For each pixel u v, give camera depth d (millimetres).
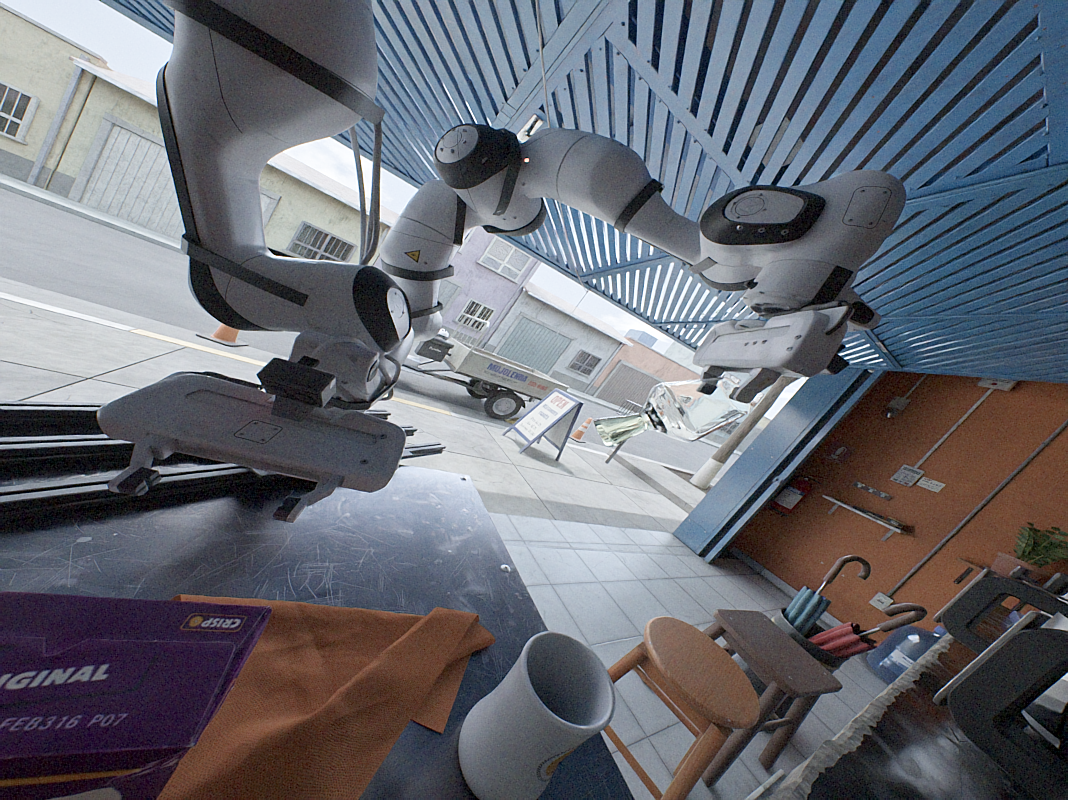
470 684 356
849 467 2693
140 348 2218
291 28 212
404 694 316
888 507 2439
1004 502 2088
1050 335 1419
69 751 106
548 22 882
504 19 912
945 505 2252
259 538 424
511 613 471
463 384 4411
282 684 290
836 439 2833
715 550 2577
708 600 2037
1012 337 1514
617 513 2822
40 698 113
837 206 344
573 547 1996
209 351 2629
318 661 318
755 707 836
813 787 174
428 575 477
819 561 2578
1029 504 2021
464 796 270
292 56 220
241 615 162
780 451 2560
